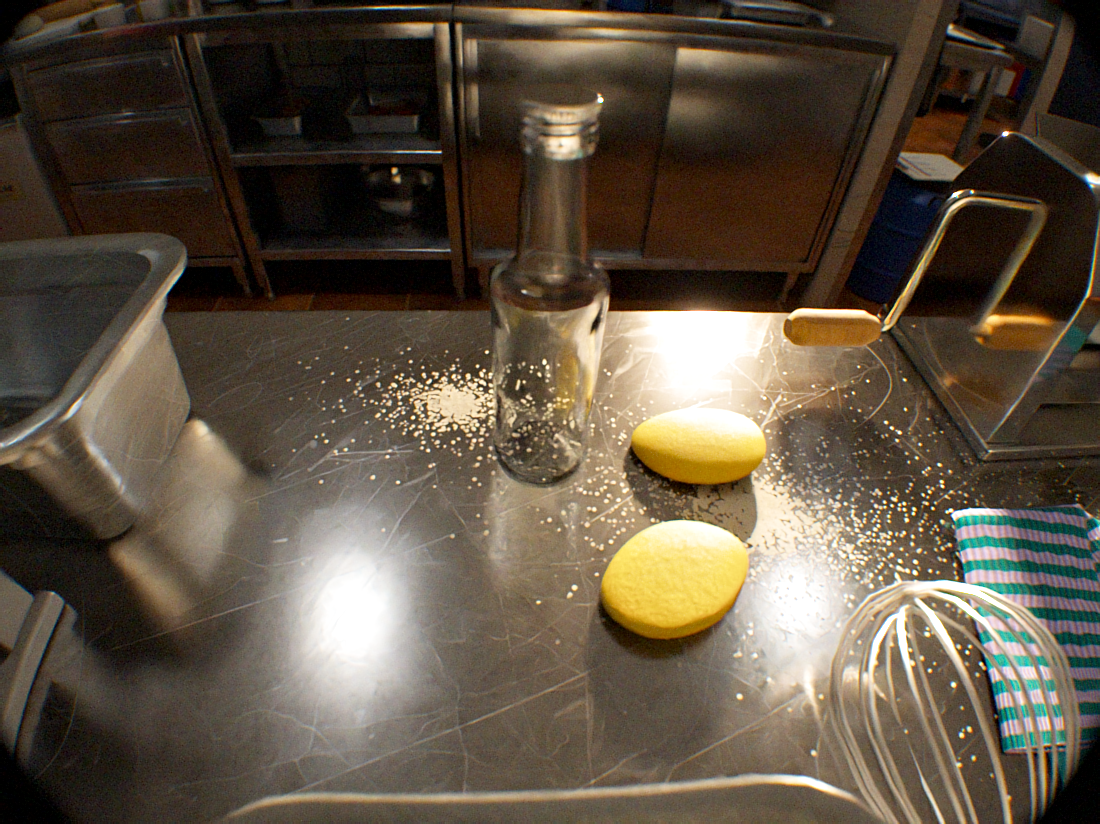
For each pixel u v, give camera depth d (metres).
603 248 1.826
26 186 1.522
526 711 0.219
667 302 1.993
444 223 1.927
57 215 1.614
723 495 0.299
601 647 0.239
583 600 0.254
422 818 0.112
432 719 0.215
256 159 1.553
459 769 0.202
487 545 0.272
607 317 0.409
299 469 0.299
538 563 0.266
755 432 0.310
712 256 1.842
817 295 1.954
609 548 0.274
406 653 0.233
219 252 1.744
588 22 1.340
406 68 2.007
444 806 0.114
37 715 0.197
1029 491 0.307
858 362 0.385
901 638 0.179
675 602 0.238
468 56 1.405
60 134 1.395
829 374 0.374
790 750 0.210
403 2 1.337
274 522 0.275
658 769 0.205
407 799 0.115
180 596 0.244
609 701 0.223
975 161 0.317
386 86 1.821
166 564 0.254
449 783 0.199
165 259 0.263
